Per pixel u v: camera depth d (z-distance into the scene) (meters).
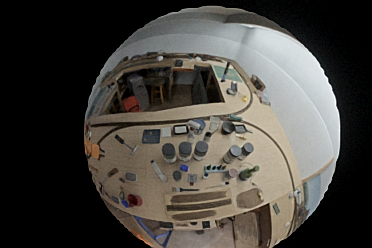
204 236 1.128
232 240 1.119
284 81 1.138
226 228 1.276
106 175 0.483
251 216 0.883
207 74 2.608
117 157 0.614
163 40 1.697
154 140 0.790
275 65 1.224
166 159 0.654
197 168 0.759
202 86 2.146
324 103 0.574
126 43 1.110
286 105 1.178
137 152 0.699
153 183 0.616
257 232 0.702
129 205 0.402
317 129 0.720
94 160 0.465
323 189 0.430
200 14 0.842
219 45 2.125
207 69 2.748
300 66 0.786
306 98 0.836
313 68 0.559
